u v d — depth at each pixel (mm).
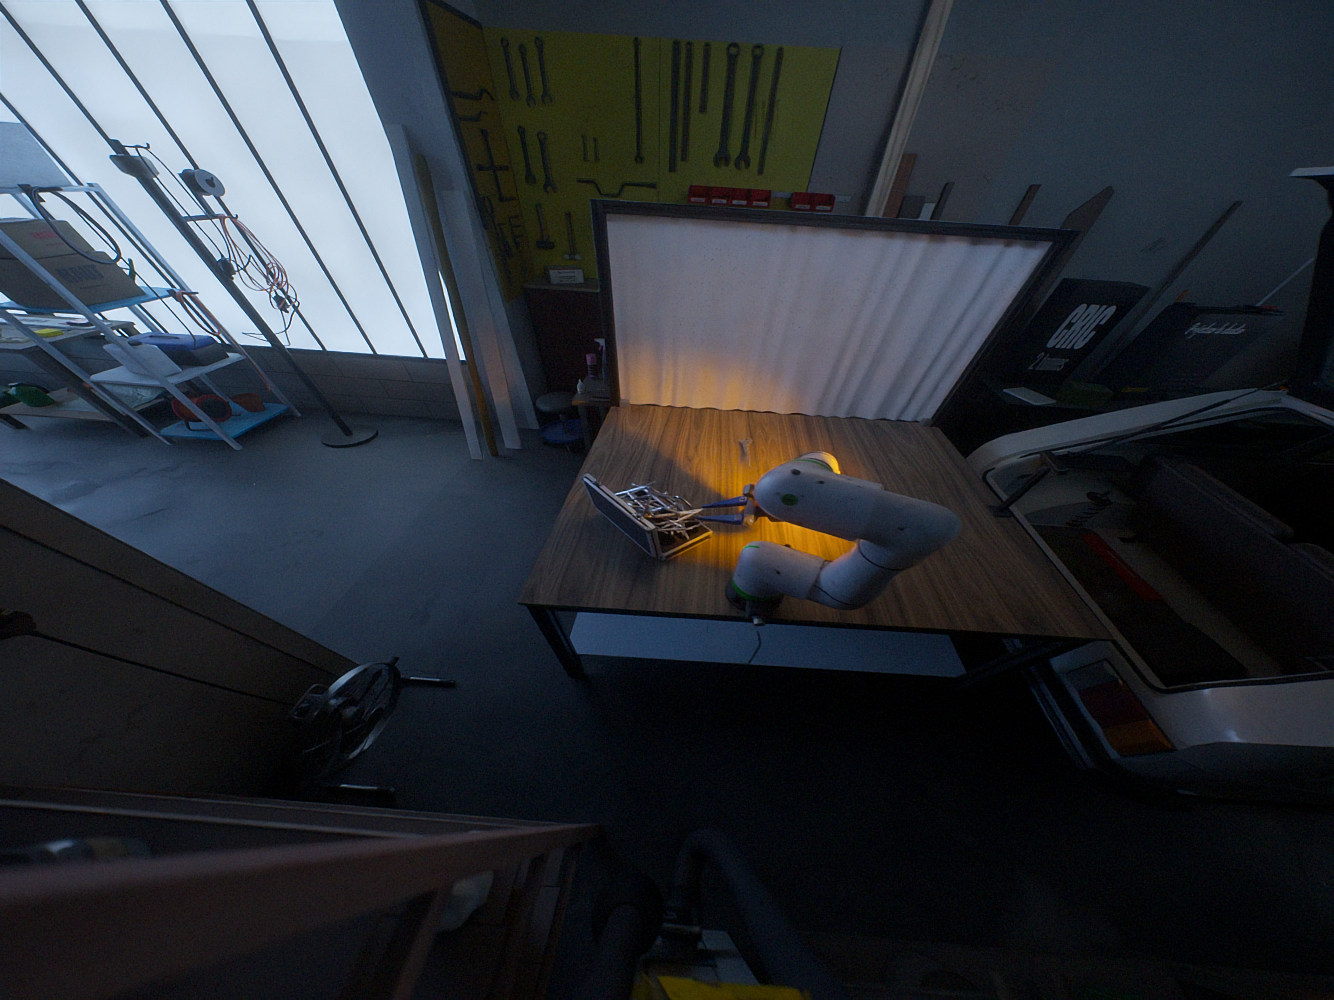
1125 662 1208
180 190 2205
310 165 2079
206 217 2047
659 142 2245
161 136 2024
